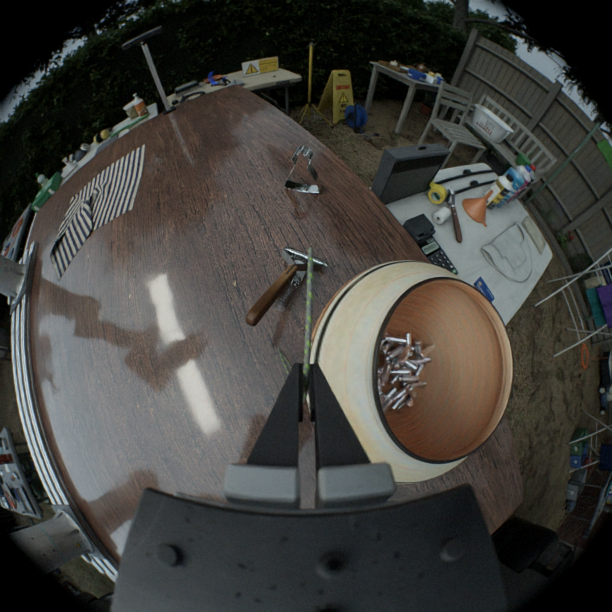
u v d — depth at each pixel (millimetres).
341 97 1558
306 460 301
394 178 492
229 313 359
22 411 240
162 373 330
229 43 857
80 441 276
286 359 322
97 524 210
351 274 380
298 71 1363
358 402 176
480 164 724
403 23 785
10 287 278
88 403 303
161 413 312
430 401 307
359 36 1033
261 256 387
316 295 369
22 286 329
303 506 278
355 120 1622
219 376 333
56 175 657
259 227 403
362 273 245
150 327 350
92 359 328
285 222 407
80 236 408
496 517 238
